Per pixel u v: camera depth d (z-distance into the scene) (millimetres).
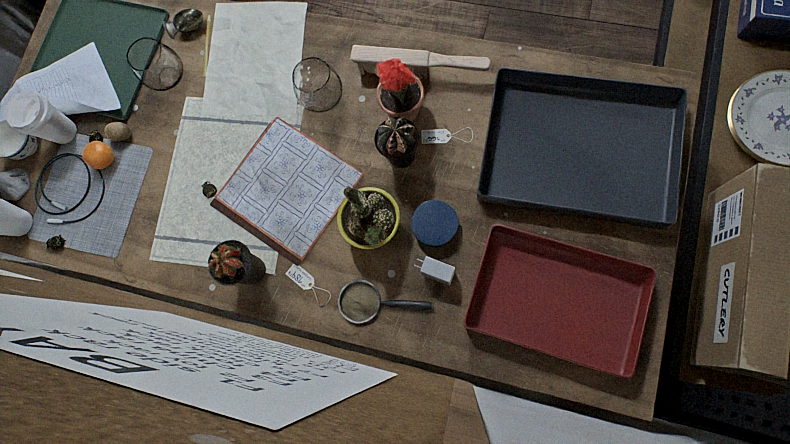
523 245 1040
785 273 1004
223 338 367
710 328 1124
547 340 995
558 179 1061
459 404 337
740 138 1254
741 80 1321
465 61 1078
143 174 1175
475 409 332
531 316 1008
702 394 1005
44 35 1295
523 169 1074
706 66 1371
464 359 1008
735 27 1354
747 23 1295
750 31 1314
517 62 1133
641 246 1017
